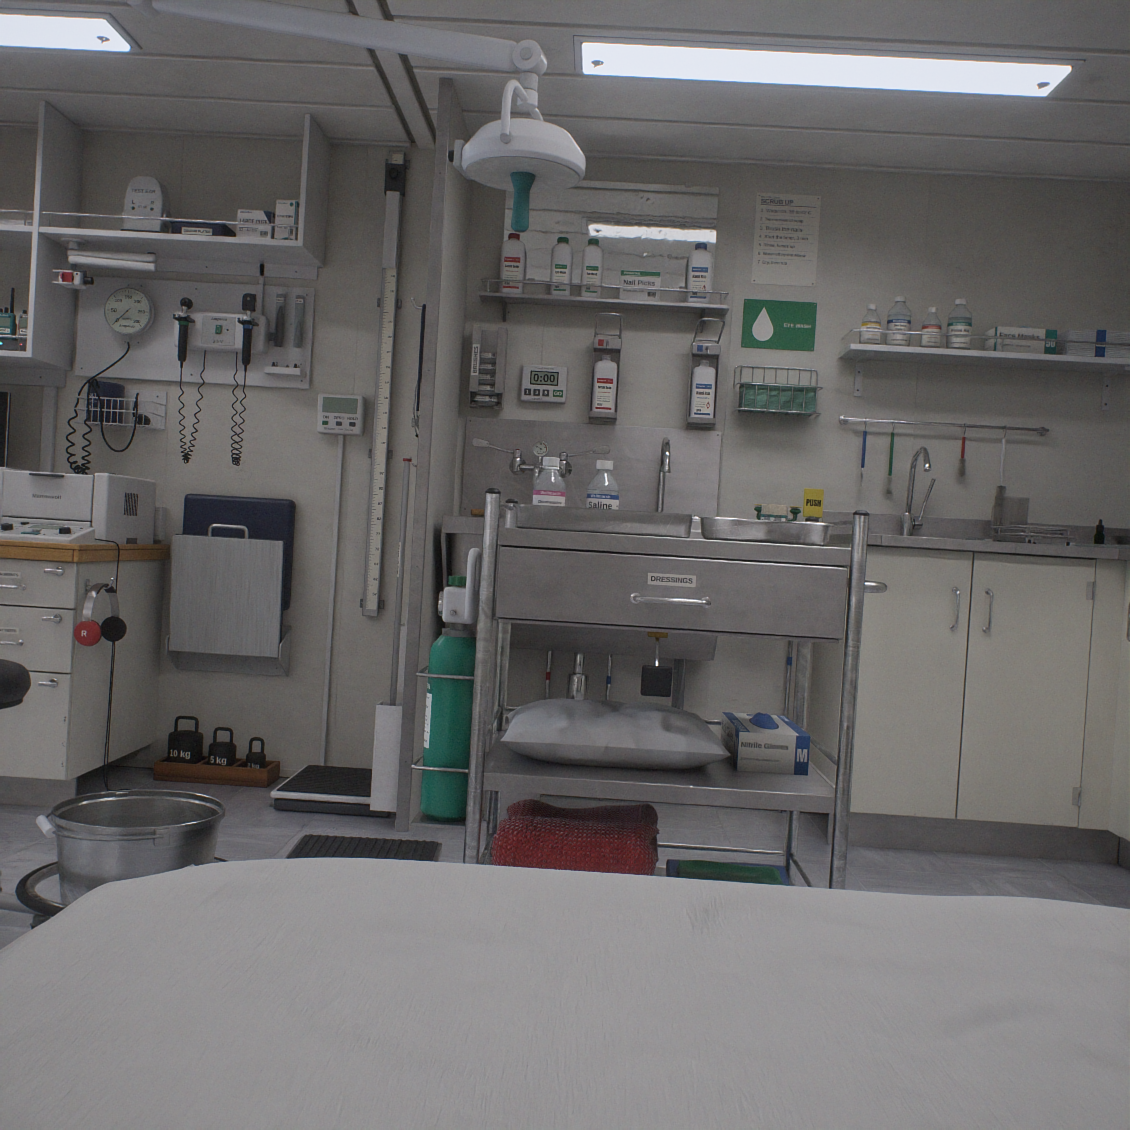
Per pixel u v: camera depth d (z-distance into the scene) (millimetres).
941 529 3845
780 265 3859
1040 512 3848
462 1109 336
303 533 3923
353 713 3927
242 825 3275
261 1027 386
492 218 3889
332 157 3902
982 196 3839
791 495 3872
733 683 3887
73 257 3667
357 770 3808
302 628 3928
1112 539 3595
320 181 3790
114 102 3632
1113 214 3827
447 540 3496
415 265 3899
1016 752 3385
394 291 3867
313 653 3928
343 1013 404
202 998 408
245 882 545
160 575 3902
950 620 3385
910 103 3258
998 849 3455
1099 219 3829
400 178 3850
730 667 3887
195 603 3809
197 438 3929
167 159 3918
